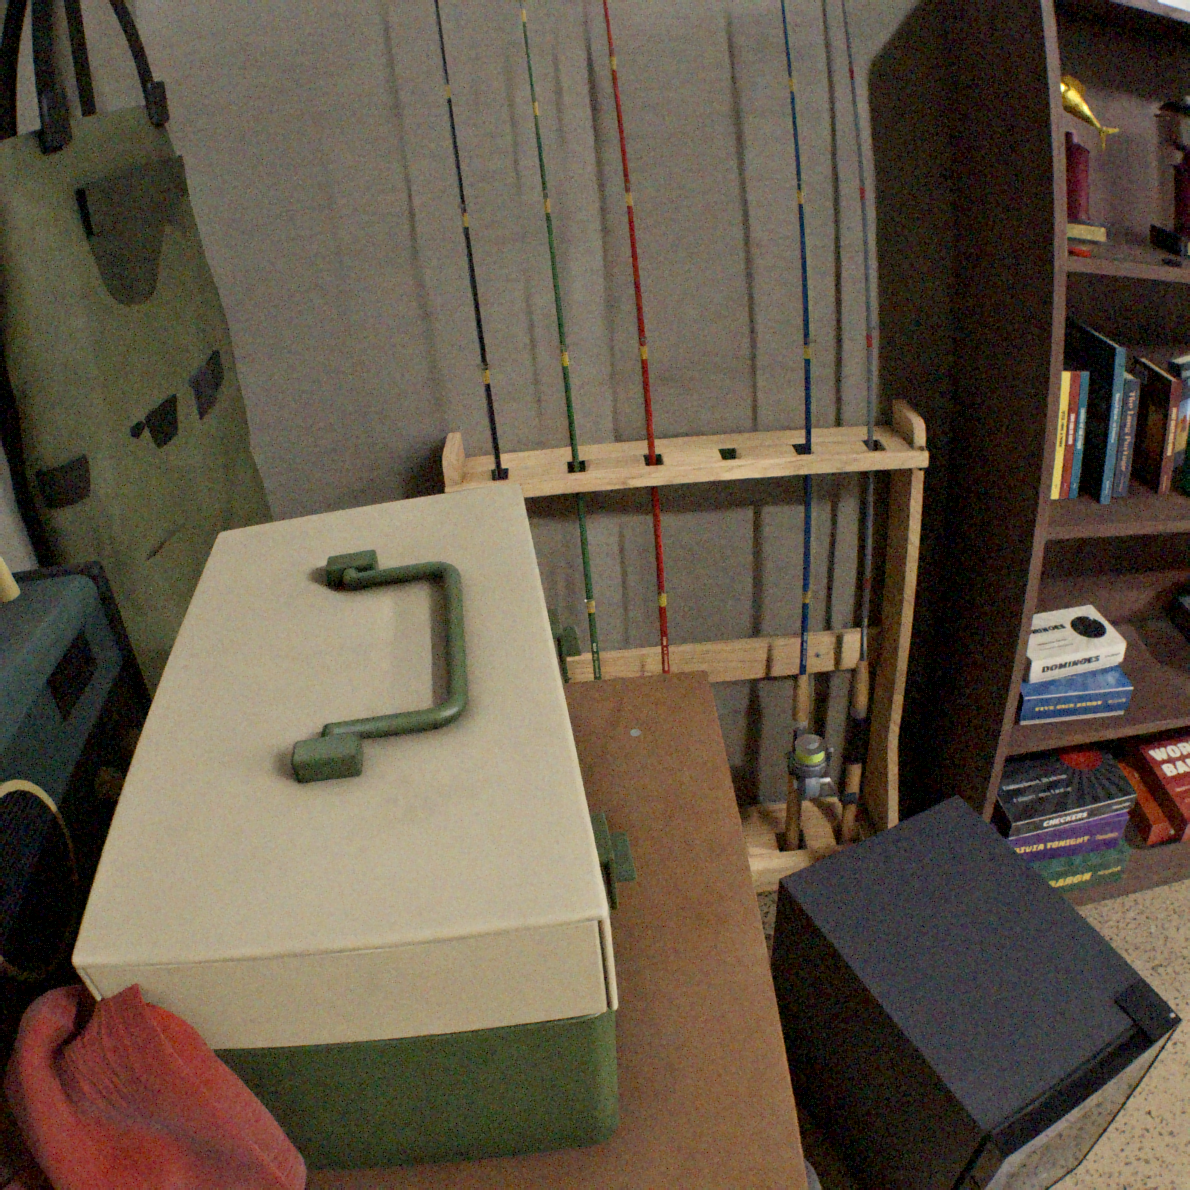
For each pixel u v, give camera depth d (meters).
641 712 0.712
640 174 1.167
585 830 0.352
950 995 0.978
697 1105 0.437
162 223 0.871
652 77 1.090
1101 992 0.927
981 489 1.254
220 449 1.020
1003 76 0.882
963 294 1.192
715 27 1.045
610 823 0.619
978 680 1.342
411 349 1.306
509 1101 0.385
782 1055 0.455
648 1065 0.462
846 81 1.077
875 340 1.287
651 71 1.085
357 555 0.531
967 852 1.157
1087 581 1.460
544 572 1.501
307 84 1.088
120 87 0.992
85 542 0.811
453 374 1.327
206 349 0.992
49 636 0.572
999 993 0.964
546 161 1.159
